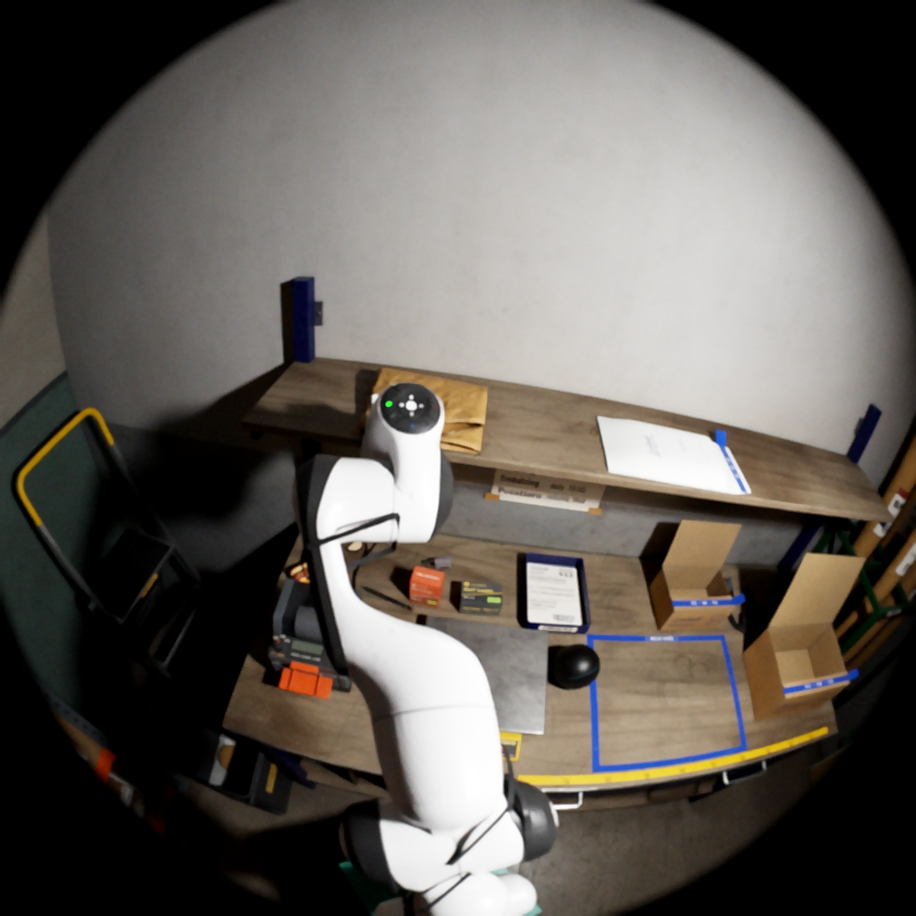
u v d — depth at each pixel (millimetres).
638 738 834
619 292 879
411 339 993
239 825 1052
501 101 664
